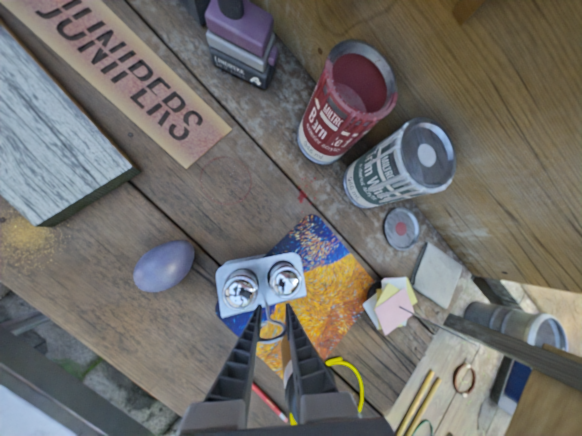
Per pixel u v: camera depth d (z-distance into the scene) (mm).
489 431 418
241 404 75
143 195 240
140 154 241
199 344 243
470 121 205
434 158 212
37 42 220
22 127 197
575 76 141
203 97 266
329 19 231
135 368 224
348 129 205
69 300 212
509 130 188
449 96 202
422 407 370
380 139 303
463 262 372
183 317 241
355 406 75
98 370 881
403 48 201
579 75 140
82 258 218
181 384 235
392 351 319
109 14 240
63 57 225
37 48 220
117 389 895
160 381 230
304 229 291
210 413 71
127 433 266
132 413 904
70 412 240
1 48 197
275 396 264
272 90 294
